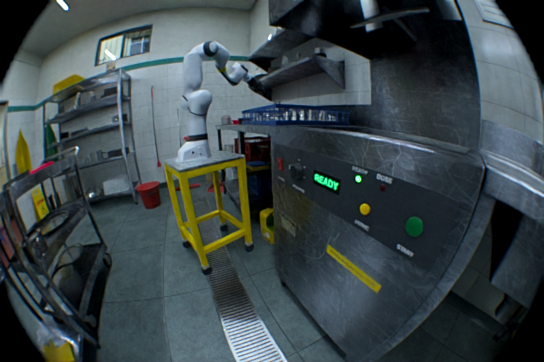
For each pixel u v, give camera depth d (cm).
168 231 143.9
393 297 27.9
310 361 49.1
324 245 49.6
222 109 255.9
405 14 29.4
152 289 82.2
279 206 72.8
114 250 107.8
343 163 37.7
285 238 73.0
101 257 76.7
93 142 172.4
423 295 20.8
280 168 63.9
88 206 75.5
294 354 53.4
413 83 60.8
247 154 162.0
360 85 97.4
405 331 26.0
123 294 71.5
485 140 35.4
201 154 94.7
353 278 39.6
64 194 156.8
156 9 142.1
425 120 61.4
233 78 115.7
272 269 107.1
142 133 210.8
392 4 47.1
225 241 104.4
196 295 84.4
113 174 203.1
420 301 21.1
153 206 184.7
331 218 44.6
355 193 35.9
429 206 20.9
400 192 26.0
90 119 159.2
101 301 59.2
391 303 28.2
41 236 27.2
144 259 106.0
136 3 104.6
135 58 165.5
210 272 101.1
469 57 26.7
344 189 38.7
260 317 73.8
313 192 49.7
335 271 46.2
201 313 73.2
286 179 62.4
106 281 75.8
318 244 52.3
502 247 12.2
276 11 44.8
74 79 100.4
